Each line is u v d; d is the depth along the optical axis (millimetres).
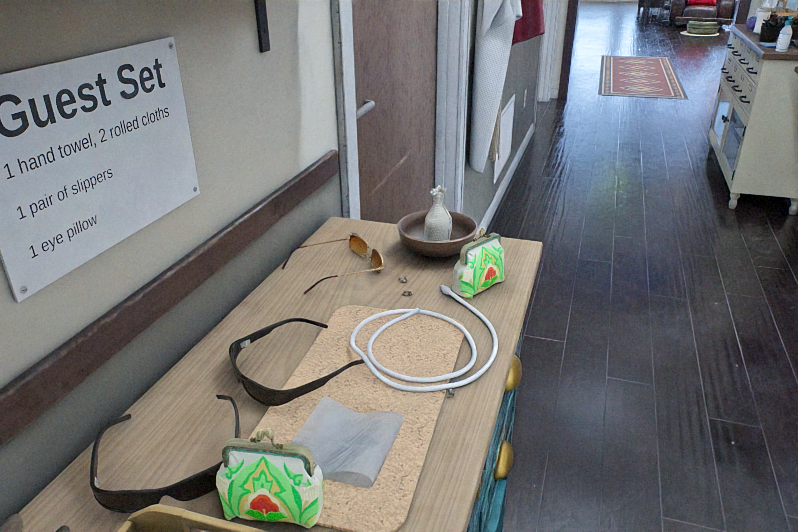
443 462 669
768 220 3354
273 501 576
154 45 729
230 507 592
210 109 858
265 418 727
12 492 630
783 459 1835
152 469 665
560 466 1817
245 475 576
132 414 742
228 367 821
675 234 3210
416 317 916
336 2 1165
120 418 719
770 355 2285
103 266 706
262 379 798
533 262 1077
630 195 3695
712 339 2378
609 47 8515
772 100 3191
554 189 3794
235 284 982
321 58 1165
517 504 1697
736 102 3632
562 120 5202
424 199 2329
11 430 602
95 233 681
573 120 5199
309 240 1163
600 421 1983
